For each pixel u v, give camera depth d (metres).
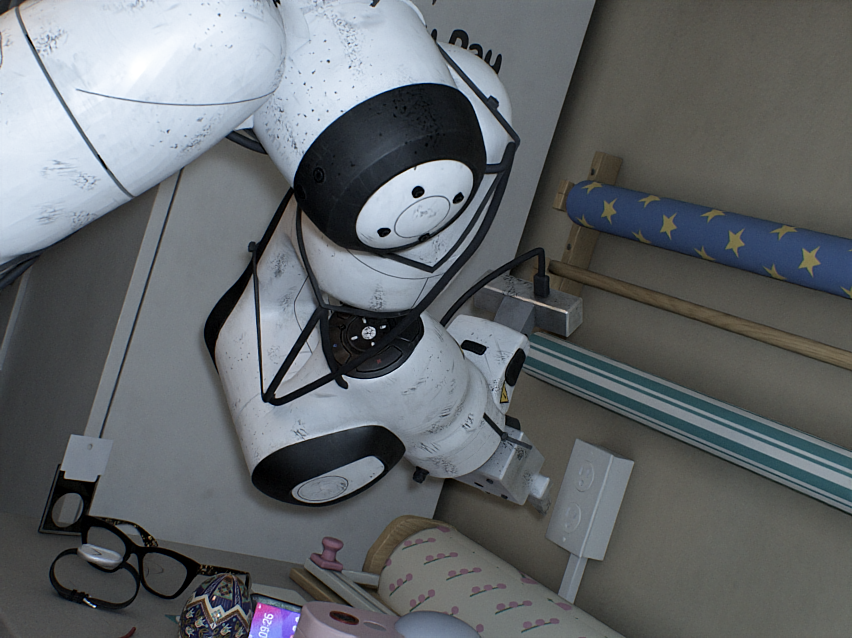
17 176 0.778
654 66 1.889
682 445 1.693
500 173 0.962
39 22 0.782
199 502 1.863
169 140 0.797
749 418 1.536
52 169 0.781
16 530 1.672
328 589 1.782
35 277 2.081
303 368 1.170
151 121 0.785
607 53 1.974
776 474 1.484
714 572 1.610
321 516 1.943
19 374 2.043
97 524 1.621
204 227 1.802
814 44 1.669
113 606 1.497
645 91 1.892
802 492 1.466
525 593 1.663
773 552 1.549
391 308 1.040
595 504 1.738
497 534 1.930
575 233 1.890
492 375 1.263
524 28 1.946
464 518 1.996
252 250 1.201
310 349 1.212
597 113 1.962
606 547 1.756
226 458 1.869
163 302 1.796
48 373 1.953
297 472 1.172
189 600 1.352
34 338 2.027
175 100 0.785
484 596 1.680
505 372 1.270
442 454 1.233
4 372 2.096
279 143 0.857
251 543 1.905
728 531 1.607
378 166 0.819
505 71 1.945
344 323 1.154
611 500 1.747
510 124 0.970
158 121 0.787
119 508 1.818
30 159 0.776
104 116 0.777
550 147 2.029
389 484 1.979
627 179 1.881
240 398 1.208
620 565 1.731
